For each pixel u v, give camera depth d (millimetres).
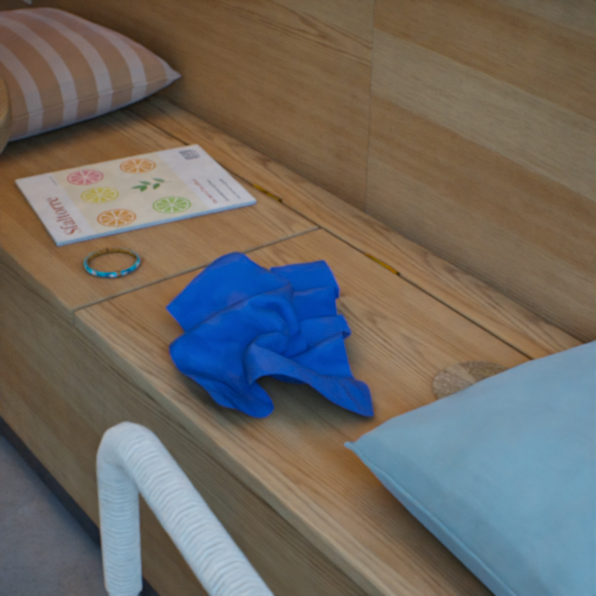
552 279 1327
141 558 1482
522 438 962
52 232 1488
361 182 1549
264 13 1586
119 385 1340
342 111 1527
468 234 1415
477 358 1289
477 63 1297
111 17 1940
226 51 1696
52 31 1756
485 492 943
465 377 1252
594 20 1142
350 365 1270
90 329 1321
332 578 1089
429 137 1408
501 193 1344
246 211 1559
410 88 1403
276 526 1144
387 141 1475
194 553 687
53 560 1637
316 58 1530
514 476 938
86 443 1498
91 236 1485
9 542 1663
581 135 1214
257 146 1719
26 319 1522
